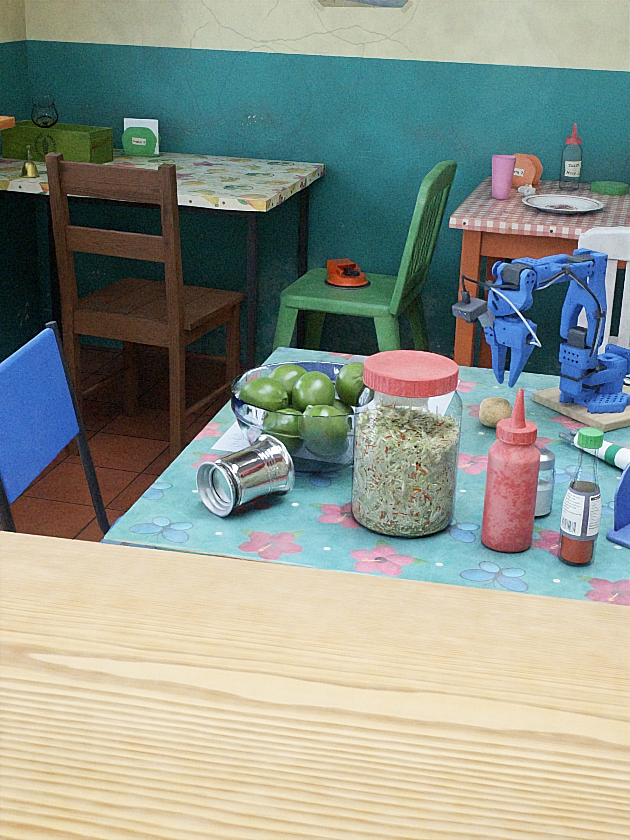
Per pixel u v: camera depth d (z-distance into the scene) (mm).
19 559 914
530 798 673
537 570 1420
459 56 3877
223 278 4358
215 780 679
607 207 3519
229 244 4307
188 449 1731
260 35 4023
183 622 836
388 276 3979
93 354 4493
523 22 3790
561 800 672
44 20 4205
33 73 4283
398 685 772
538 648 819
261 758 698
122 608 851
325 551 1449
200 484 1543
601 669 797
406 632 833
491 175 3979
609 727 737
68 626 827
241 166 3995
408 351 1515
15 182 3646
